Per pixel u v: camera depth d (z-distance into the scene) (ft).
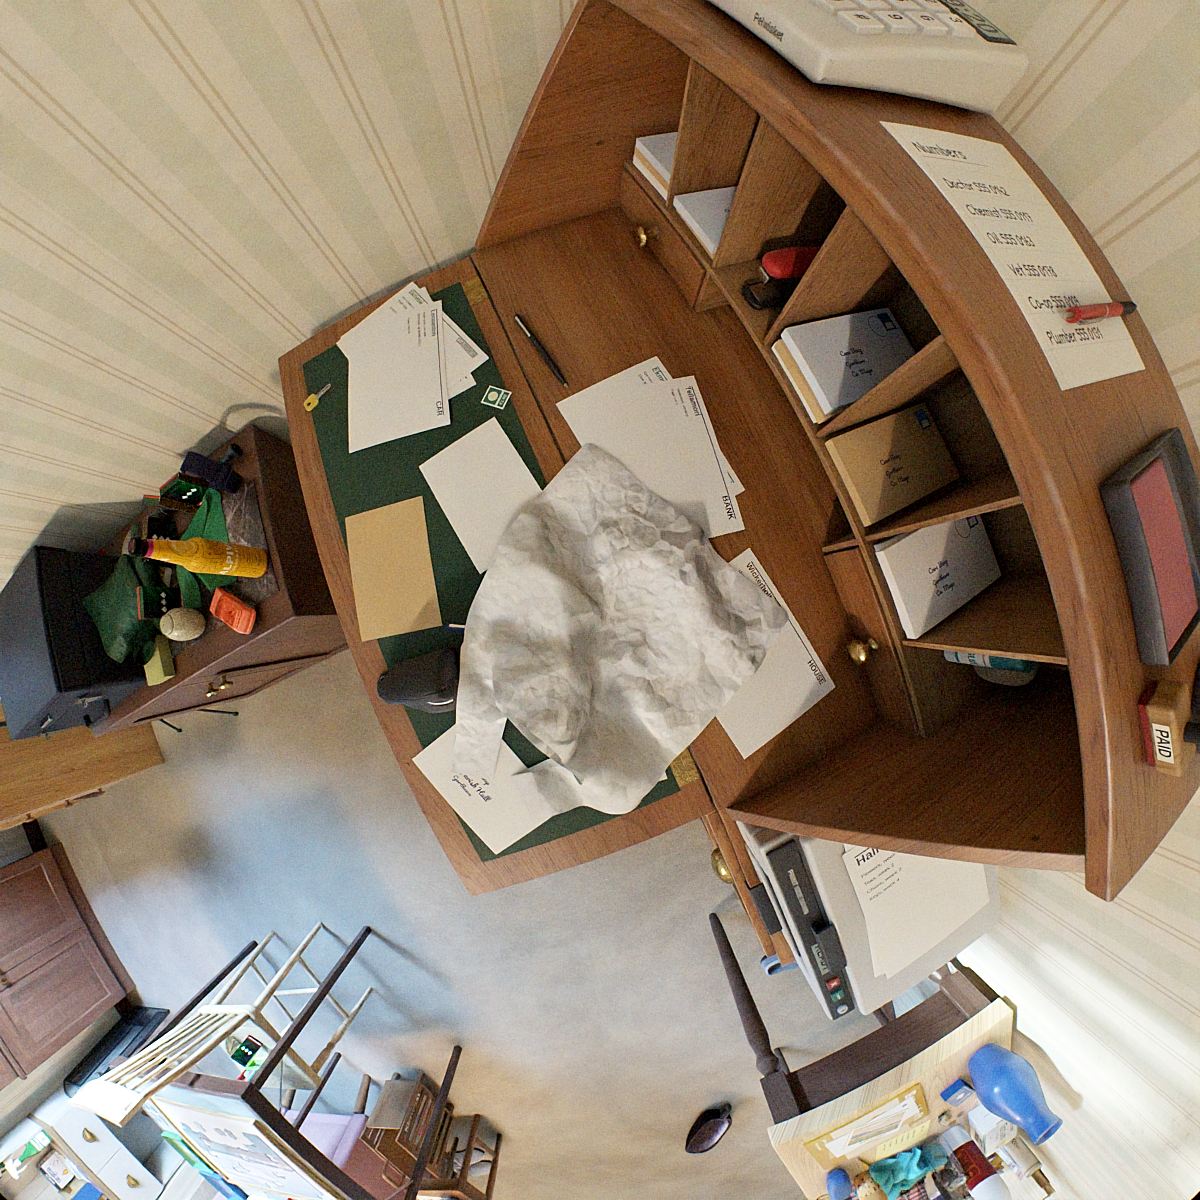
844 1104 1.271
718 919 3.530
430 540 1.374
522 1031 3.552
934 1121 1.171
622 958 3.621
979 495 0.782
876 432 1.101
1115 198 0.341
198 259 0.927
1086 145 0.324
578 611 1.232
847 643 1.269
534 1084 3.489
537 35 0.725
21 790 1.840
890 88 0.395
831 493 1.379
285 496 2.033
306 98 0.651
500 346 1.414
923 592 1.036
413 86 0.767
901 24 0.292
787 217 0.980
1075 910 0.932
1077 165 0.369
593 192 1.332
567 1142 3.398
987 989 1.535
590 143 1.089
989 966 1.522
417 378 1.393
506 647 1.224
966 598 1.035
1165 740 0.320
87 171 0.431
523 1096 3.471
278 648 2.333
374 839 3.695
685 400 1.388
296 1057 2.177
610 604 1.357
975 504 0.708
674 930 3.640
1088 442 0.388
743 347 1.409
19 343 0.642
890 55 0.329
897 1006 3.130
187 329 1.148
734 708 1.338
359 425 1.386
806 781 1.245
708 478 1.374
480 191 1.295
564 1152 3.379
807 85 0.425
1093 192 0.375
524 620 1.274
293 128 0.717
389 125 0.866
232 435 1.889
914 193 0.410
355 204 1.102
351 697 3.774
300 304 1.405
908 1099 1.181
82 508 1.493
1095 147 0.311
